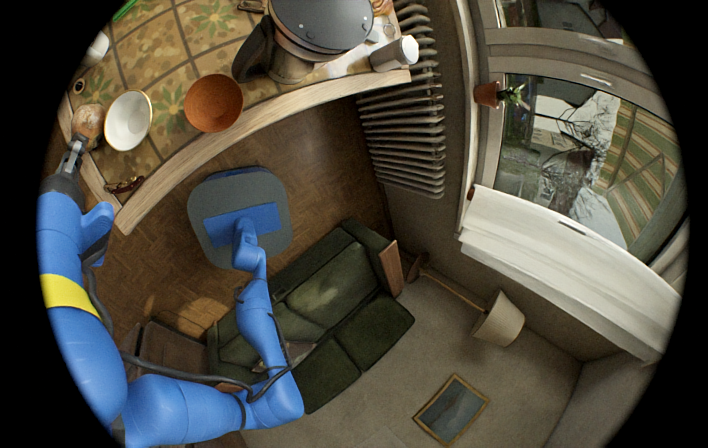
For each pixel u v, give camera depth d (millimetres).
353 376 1012
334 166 1167
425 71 510
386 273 1108
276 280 1074
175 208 593
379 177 1284
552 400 392
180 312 727
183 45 105
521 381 659
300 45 134
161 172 195
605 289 214
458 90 548
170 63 109
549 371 578
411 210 1409
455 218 1059
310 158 1027
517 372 727
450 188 947
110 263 309
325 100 371
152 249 534
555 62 197
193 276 762
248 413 136
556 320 649
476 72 456
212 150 258
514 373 734
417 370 1051
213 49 154
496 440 404
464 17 282
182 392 55
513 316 770
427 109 607
